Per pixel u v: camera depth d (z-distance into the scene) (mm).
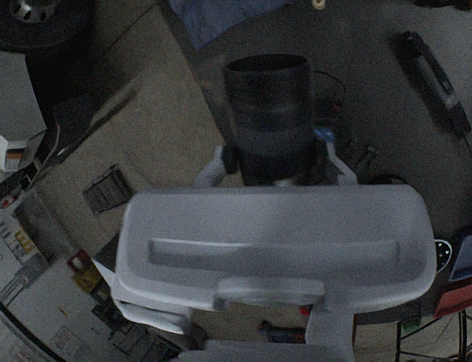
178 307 116
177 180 1884
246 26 350
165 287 111
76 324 4002
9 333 2400
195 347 3591
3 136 718
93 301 4610
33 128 872
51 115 2290
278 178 160
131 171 2089
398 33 244
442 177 321
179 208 139
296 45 337
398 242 97
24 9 717
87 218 3260
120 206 2326
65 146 1359
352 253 104
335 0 263
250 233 121
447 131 278
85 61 1617
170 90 1463
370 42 278
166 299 109
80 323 4101
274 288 89
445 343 1578
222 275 110
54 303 3729
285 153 145
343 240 107
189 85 1390
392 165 368
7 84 715
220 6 342
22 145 864
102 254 1537
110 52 1473
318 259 107
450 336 1479
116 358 4506
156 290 111
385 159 369
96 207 2607
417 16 205
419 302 481
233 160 170
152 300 120
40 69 1957
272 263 111
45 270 3801
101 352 4236
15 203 3499
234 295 109
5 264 2973
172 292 109
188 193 145
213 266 116
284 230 118
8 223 3266
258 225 123
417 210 102
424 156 325
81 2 1131
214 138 1529
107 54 1493
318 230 114
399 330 885
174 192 148
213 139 1536
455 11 142
